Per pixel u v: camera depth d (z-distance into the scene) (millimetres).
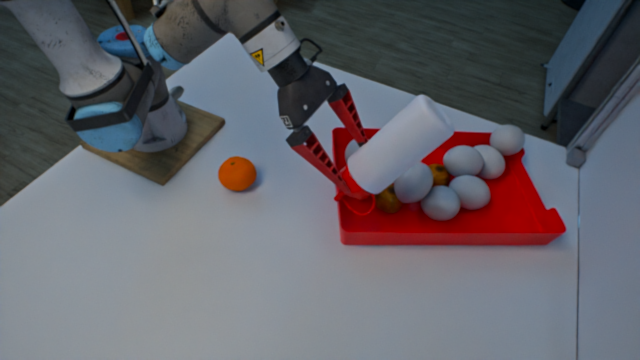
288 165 757
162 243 623
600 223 644
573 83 1949
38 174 1694
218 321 549
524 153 763
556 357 553
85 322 531
